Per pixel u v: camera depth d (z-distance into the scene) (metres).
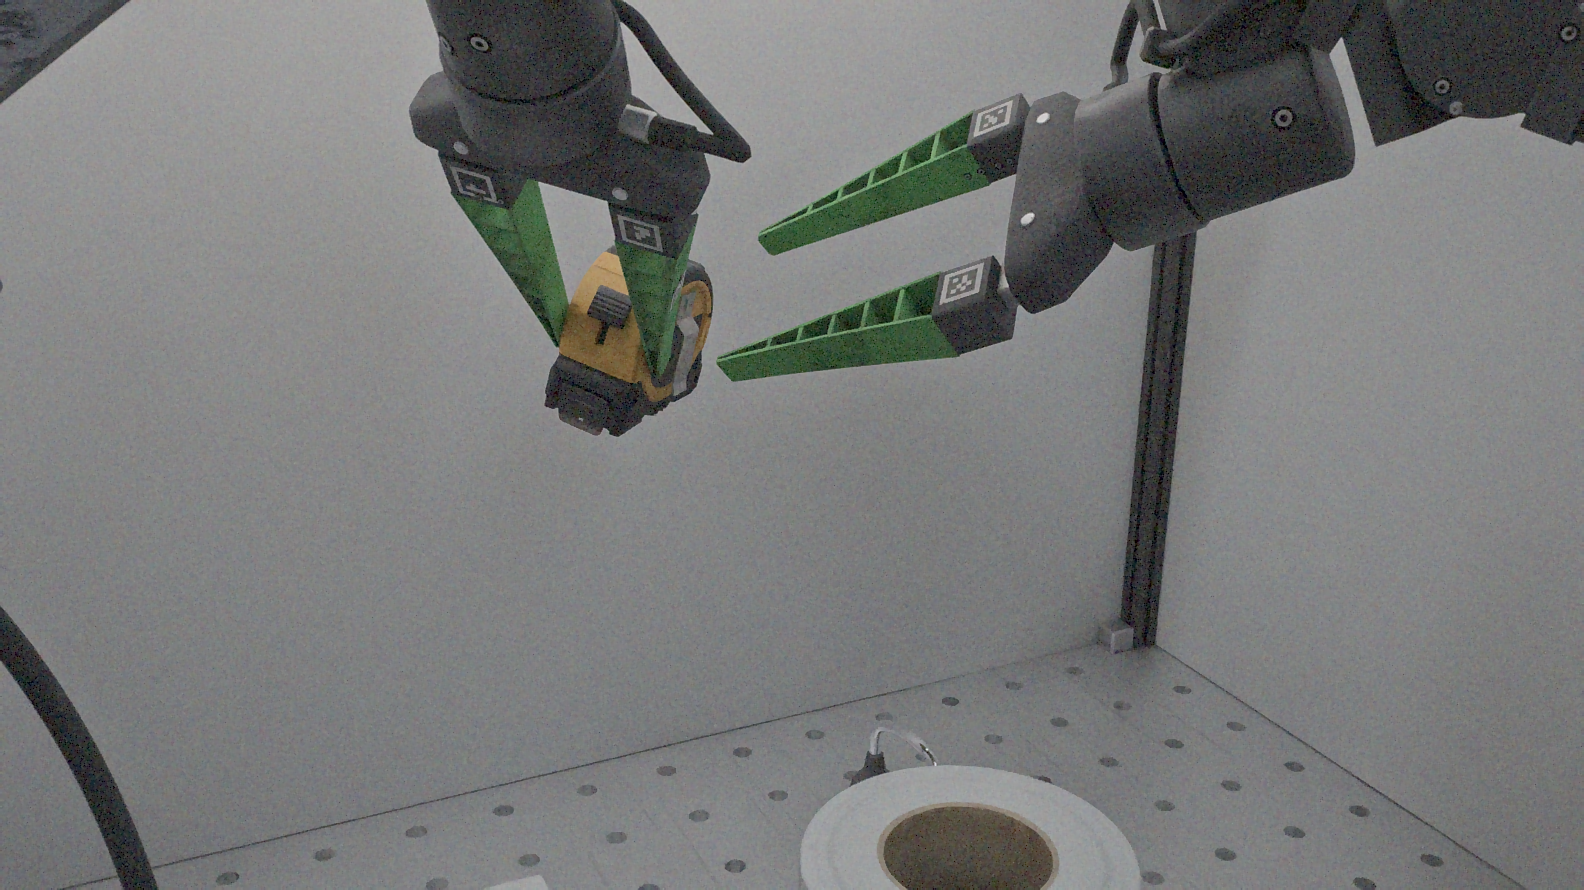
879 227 0.901
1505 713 0.813
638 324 0.604
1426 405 0.833
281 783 0.841
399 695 0.857
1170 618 1.070
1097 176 0.524
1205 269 0.985
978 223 0.932
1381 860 0.841
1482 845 0.840
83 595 0.761
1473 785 0.840
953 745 0.954
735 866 0.837
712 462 0.901
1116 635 1.071
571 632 0.894
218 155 0.725
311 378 0.778
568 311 0.639
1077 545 1.053
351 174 0.756
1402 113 0.477
